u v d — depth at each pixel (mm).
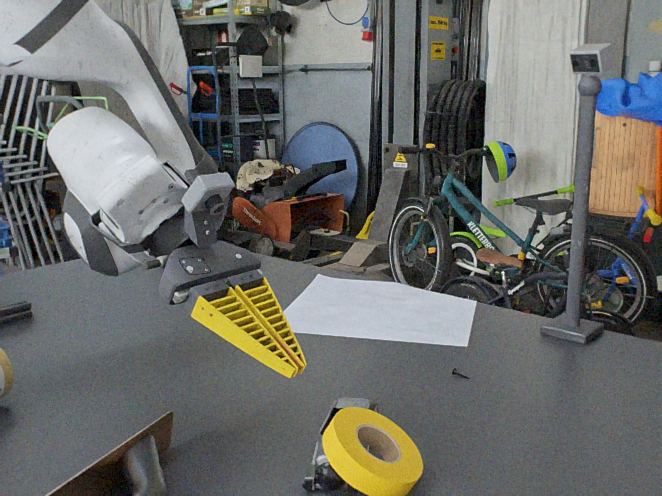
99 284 1172
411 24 4029
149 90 768
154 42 5559
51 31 676
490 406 726
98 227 705
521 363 834
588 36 3513
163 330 954
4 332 952
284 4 5228
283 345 630
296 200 4773
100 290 1138
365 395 754
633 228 3151
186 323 981
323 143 5403
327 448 566
